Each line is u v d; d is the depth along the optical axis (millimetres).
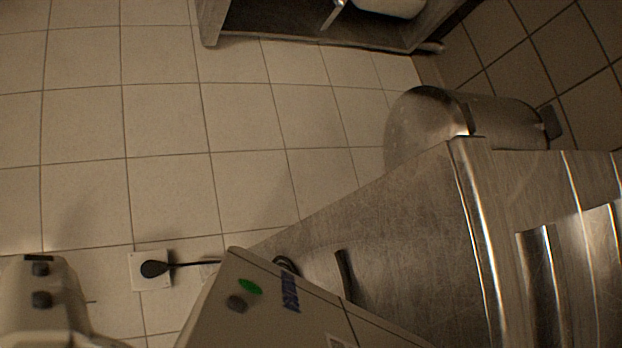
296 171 942
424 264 276
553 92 775
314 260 461
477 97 779
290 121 979
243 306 69
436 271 263
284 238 545
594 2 561
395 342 93
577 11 626
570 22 661
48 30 872
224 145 908
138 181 829
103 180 808
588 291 277
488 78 996
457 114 707
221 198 869
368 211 346
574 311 261
